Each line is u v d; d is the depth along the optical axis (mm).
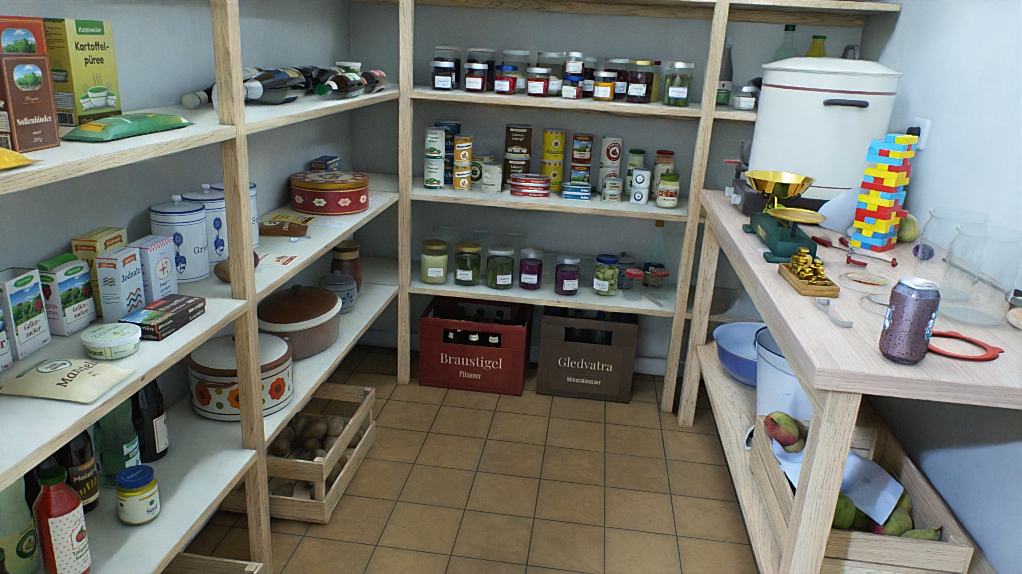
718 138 2716
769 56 2606
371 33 2754
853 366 1083
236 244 1450
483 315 3058
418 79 2786
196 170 1787
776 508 1525
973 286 1513
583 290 2764
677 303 2583
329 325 2099
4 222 1216
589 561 1911
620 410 2715
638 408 2738
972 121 1737
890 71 1856
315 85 2049
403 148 2531
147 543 1295
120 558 1255
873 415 2087
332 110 1862
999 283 1544
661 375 3027
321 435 2275
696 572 1893
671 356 2648
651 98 2580
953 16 1882
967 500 1608
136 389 1139
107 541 1294
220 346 1757
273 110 1666
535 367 3034
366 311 2432
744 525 2093
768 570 1434
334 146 2711
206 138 1275
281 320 1995
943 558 1328
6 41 1083
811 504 1167
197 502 1414
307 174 2289
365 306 2475
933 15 1998
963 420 1654
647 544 1990
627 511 2126
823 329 1224
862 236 1760
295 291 2111
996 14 1673
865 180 1727
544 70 2468
